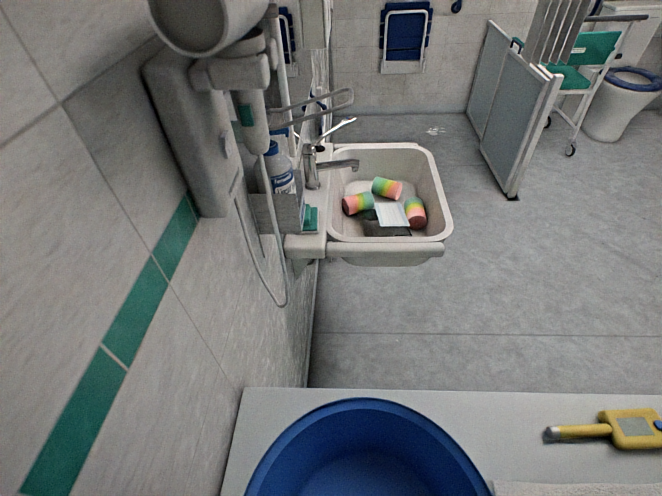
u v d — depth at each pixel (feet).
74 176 0.830
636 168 8.344
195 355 1.462
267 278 2.685
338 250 3.193
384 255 3.205
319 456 1.697
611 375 4.882
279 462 1.516
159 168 1.194
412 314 5.716
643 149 8.916
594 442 1.770
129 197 1.033
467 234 6.985
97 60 0.905
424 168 4.253
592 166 8.475
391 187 4.208
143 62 1.104
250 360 2.240
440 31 9.169
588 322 5.483
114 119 0.969
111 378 0.953
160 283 1.196
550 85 6.083
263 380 2.561
